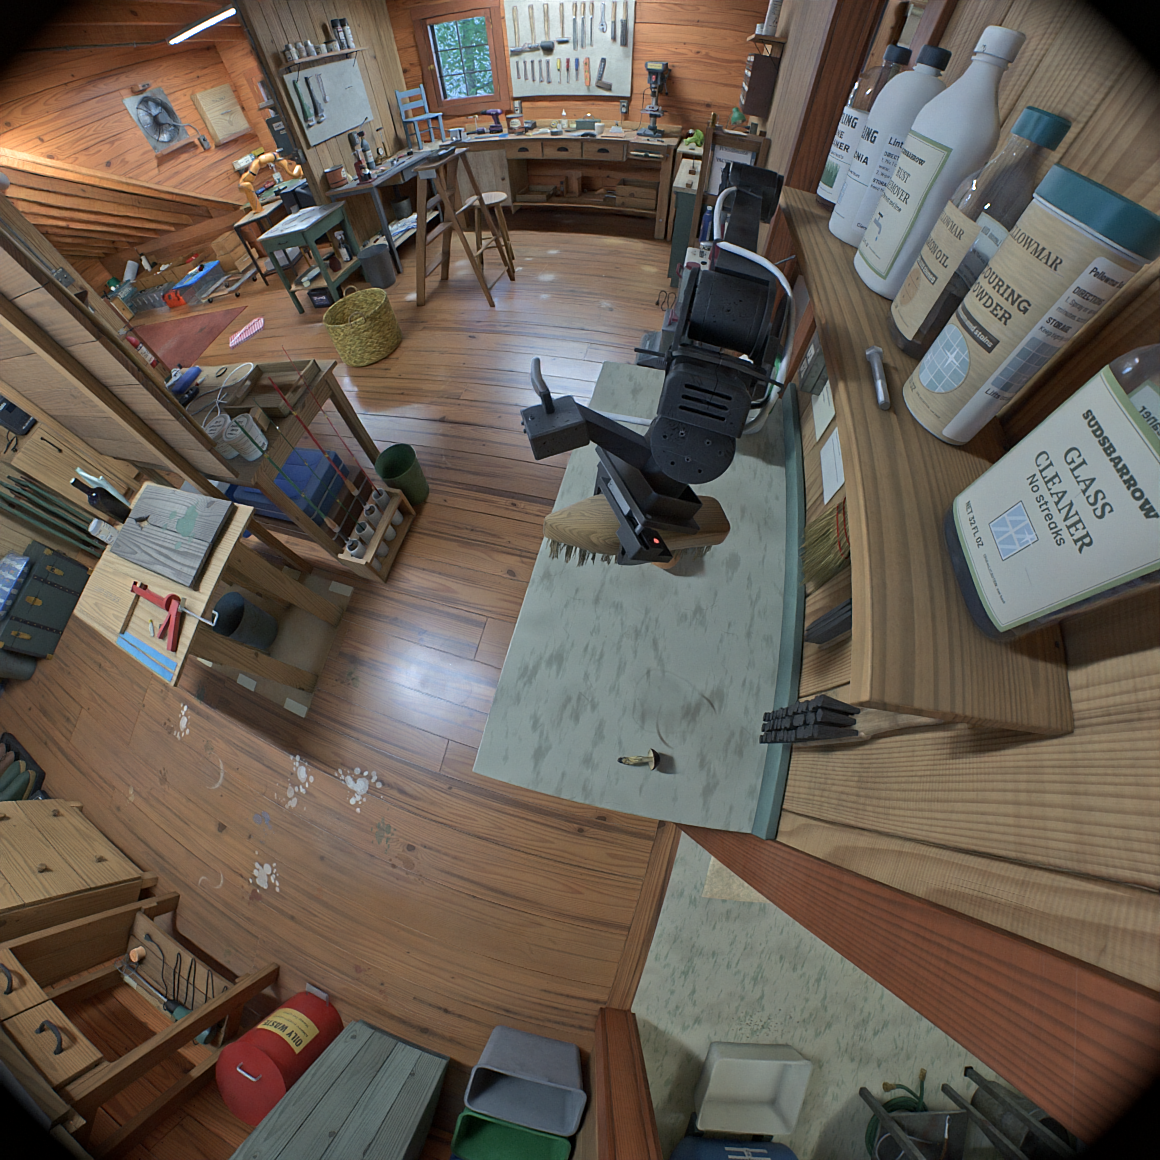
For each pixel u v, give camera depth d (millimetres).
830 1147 723
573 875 1283
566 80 2177
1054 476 122
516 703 680
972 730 248
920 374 234
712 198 1746
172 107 1785
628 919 1208
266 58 1261
